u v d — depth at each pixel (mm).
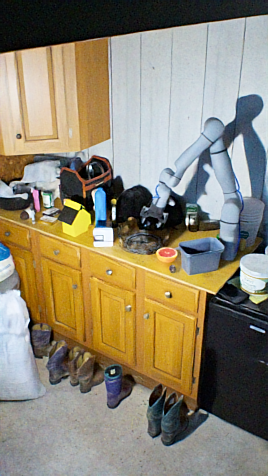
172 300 2401
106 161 3060
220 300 2315
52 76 2551
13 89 2533
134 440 2525
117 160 3052
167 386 2734
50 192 2980
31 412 2689
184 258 2329
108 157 3085
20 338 2650
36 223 2843
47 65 2511
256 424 2462
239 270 2545
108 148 3055
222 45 2370
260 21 2222
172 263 2441
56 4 657
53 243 2758
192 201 2852
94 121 2823
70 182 2926
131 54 2683
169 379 2662
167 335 2528
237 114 2473
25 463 2399
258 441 2515
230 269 2391
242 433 2561
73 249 2679
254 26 2247
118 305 2656
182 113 2651
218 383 2498
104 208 2678
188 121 2650
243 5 1163
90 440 2525
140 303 2575
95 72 2710
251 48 2297
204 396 2600
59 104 2616
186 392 2656
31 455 2441
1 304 2605
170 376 2655
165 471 2362
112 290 2632
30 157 3313
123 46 2692
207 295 2310
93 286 2711
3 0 583
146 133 2841
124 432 2570
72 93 2622
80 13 698
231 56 2367
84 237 2688
